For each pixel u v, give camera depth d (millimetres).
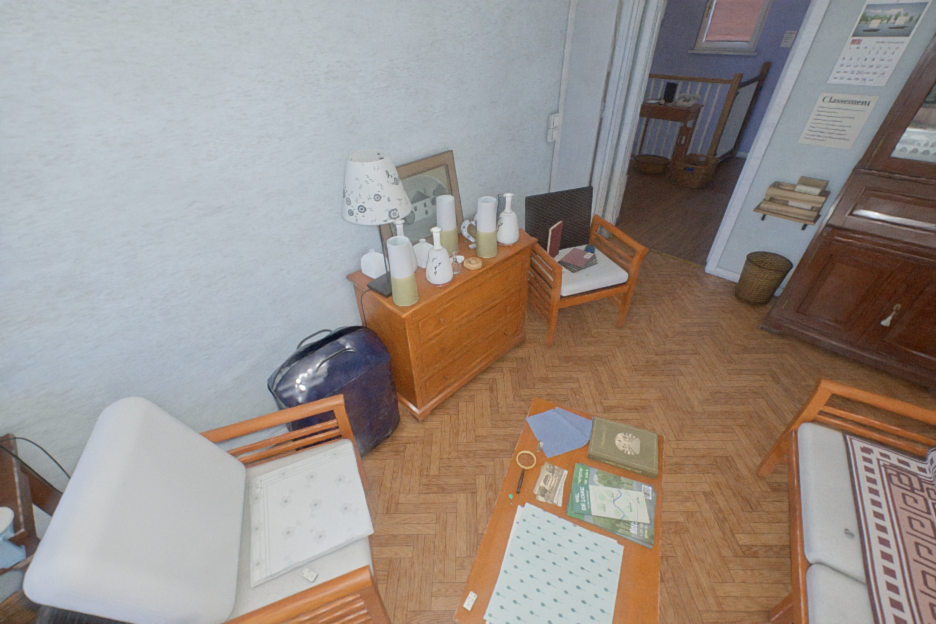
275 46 1351
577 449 1629
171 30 1163
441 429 2100
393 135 1799
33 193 1108
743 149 5374
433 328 1895
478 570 1294
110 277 1298
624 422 2111
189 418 1680
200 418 1714
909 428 2059
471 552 1632
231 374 1729
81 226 1201
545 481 1522
